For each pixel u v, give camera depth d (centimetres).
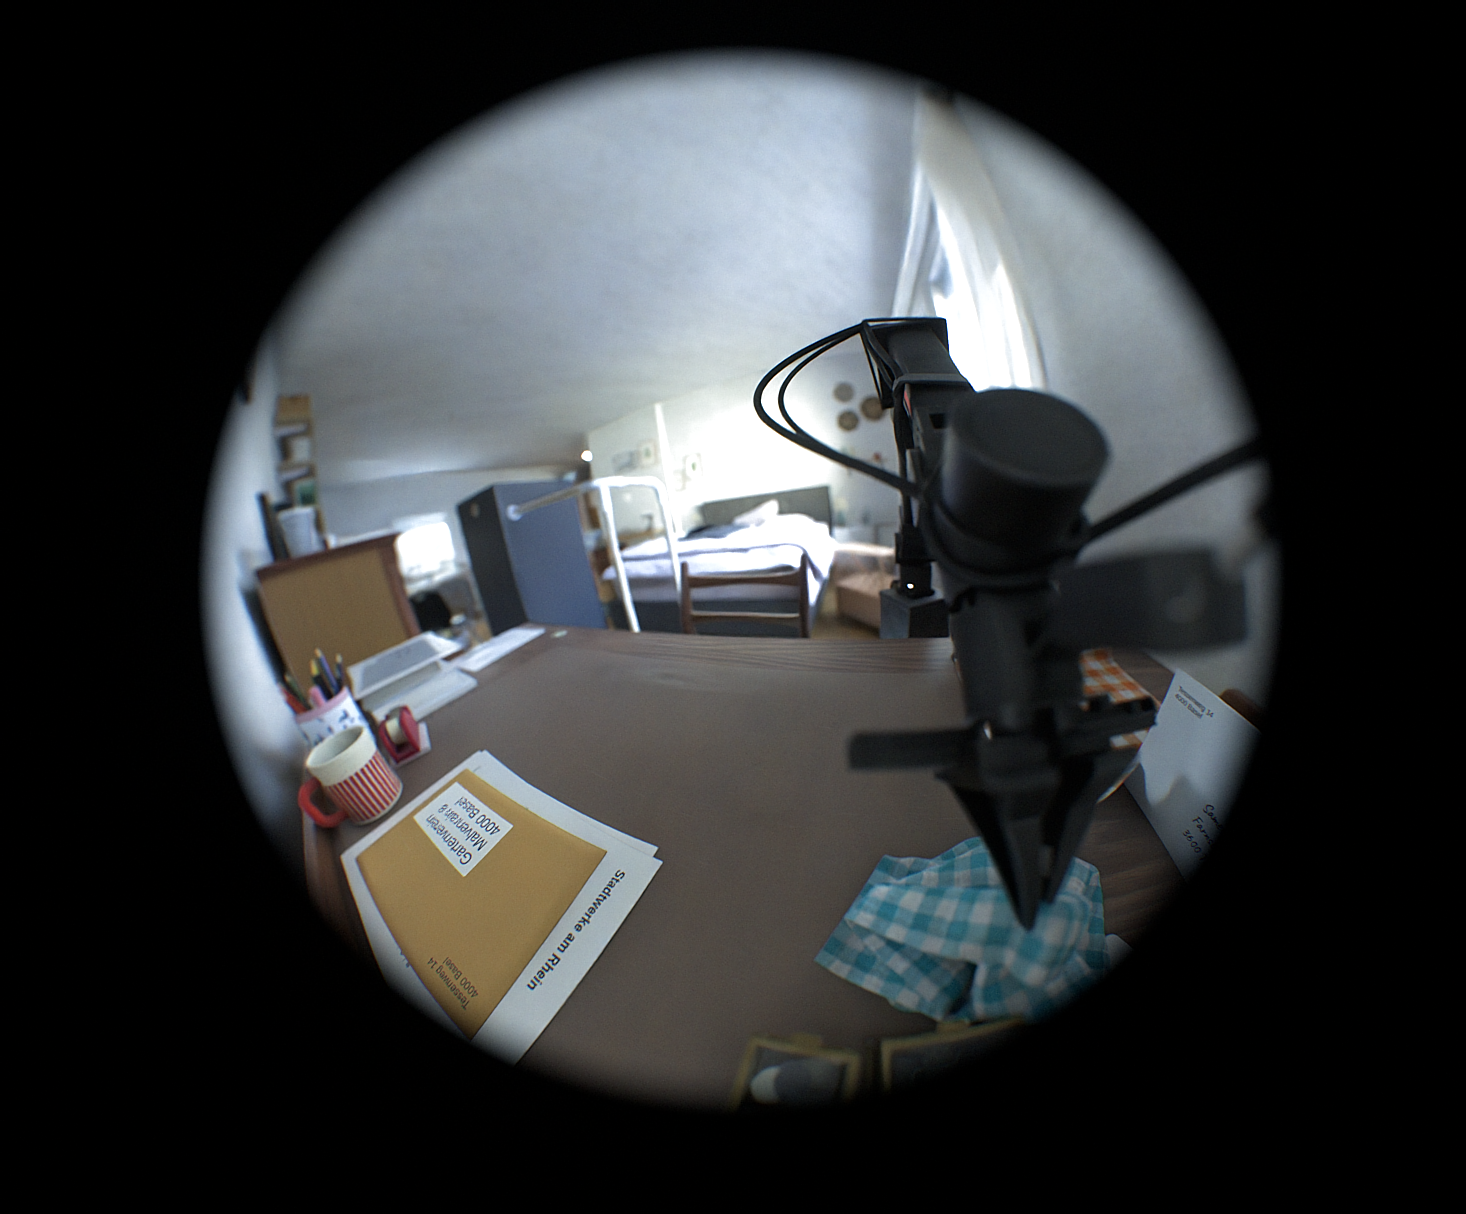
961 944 6.6
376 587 52.5
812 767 24.9
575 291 143.8
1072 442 6.6
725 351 285.8
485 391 229.6
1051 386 53.2
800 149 63.3
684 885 15.5
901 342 23.9
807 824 19.4
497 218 67.5
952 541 11.8
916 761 10.3
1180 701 8.7
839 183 82.4
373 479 295.3
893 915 10.1
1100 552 46.7
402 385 154.0
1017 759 7.7
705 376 347.2
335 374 94.8
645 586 239.5
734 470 409.5
